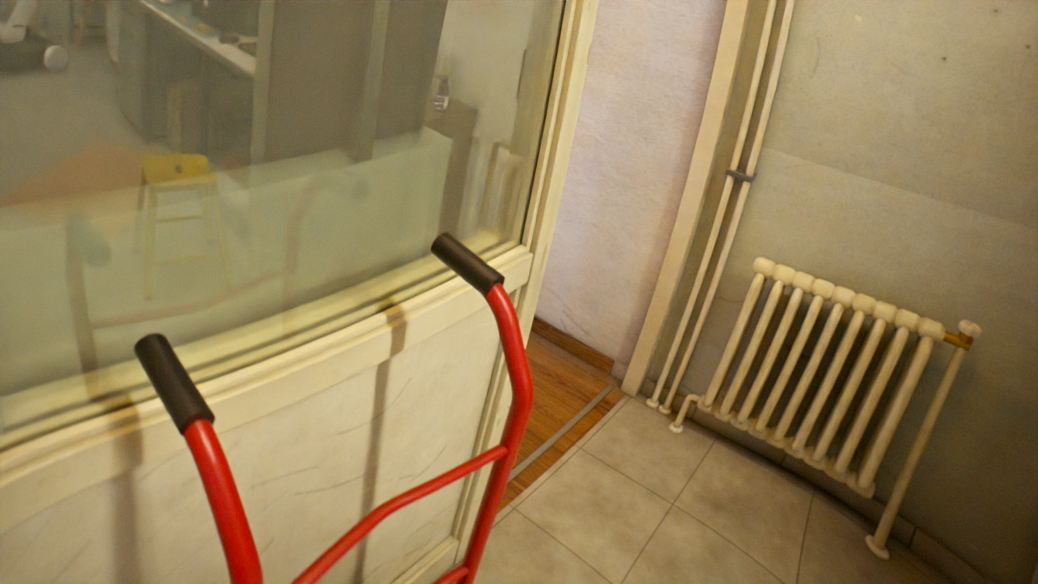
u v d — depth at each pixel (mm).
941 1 1220
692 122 1709
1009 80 1101
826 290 1308
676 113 1746
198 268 636
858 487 1189
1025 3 1079
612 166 1899
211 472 340
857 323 1219
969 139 1161
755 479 1364
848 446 1193
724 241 1622
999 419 1082
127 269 570
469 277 619
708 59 1676
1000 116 1113
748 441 1489
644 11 1822
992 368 1092
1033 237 1053
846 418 1307
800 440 1279
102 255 547
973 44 1163
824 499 1291
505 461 588
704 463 1437
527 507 1283
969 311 1130
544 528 1215
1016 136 1086
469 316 896
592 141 1953
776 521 1228
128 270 571
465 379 937
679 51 1741
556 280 2047
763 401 1484
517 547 1154
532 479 1385
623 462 1455
